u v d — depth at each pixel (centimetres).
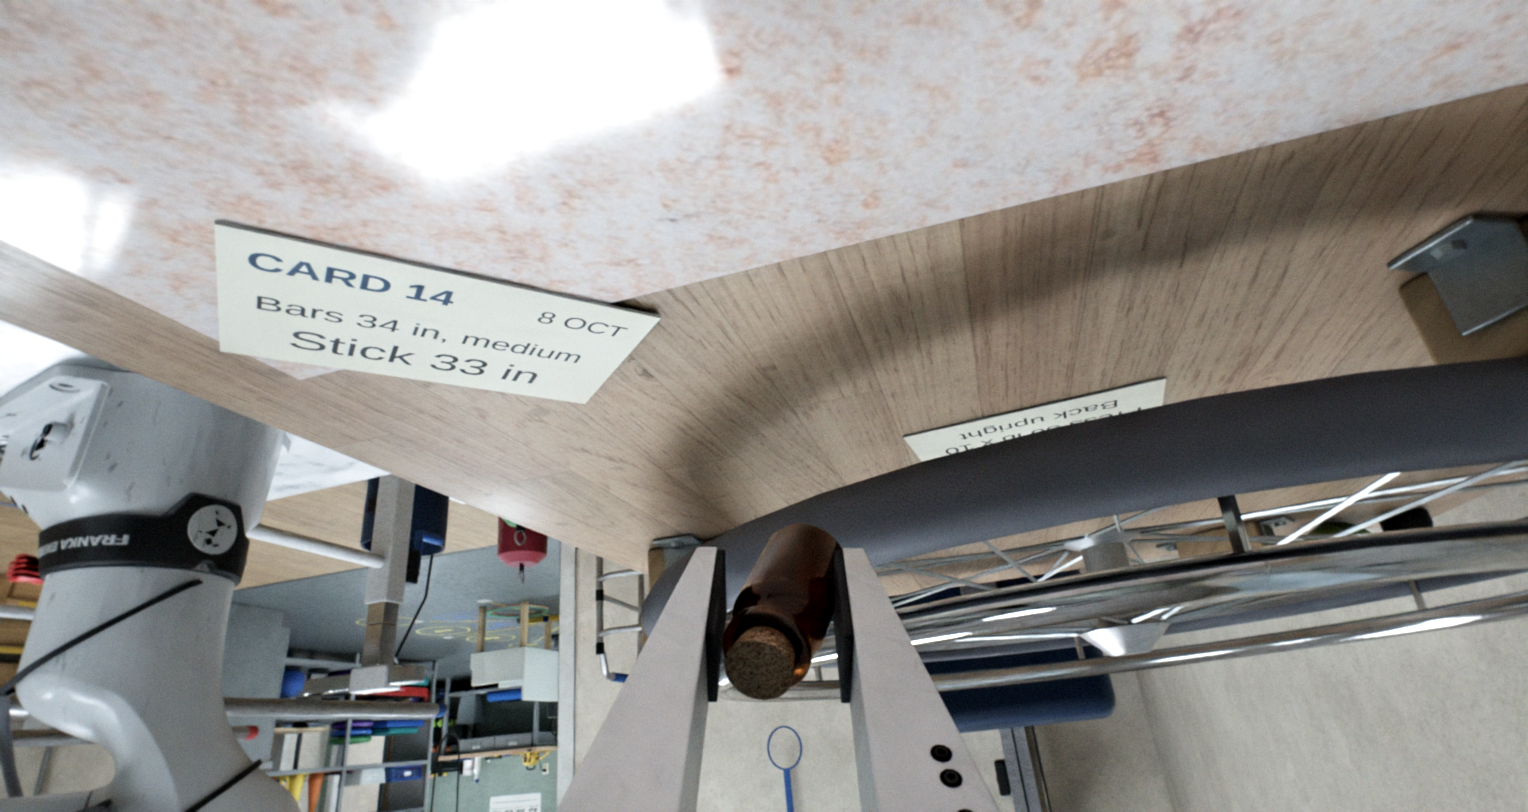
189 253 21.1
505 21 15.5
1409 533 24.9
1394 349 35.7
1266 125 20.5
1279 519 67.6
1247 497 60.0
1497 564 24.6
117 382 55.5
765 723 302.7
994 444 26.9
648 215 21.6
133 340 25.2
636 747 13.1
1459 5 17.4
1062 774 268.5
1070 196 22.8
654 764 12.7
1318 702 116.1
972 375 34.0
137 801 48.6
